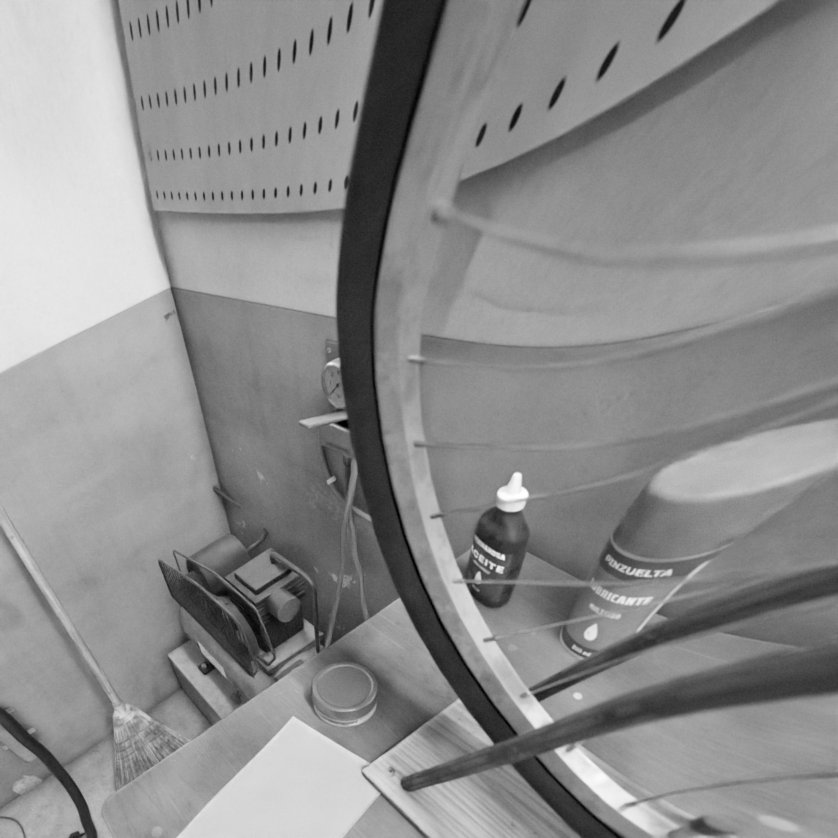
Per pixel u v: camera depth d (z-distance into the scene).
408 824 0.468
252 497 1.194
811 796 0.415
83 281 0.871
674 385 0.439
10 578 1.168
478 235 0.493
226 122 0.656
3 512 0.962
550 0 0.432
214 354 0.963
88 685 1.520
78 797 1.371
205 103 0.677
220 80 0.650
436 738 0.497
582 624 0.491
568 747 0.348
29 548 1.146
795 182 0.400
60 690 1.473
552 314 0.471
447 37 0.218
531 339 0.488
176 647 1.622
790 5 0.398
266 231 0.685
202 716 1.683
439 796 0.464
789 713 0.450
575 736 0.241
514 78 0.445
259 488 1.139
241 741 0.564
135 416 1.081
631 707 0.204
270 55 0.590
